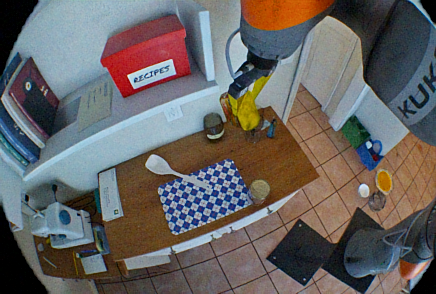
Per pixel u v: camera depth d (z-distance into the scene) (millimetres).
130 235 617
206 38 297
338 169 1685
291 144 827
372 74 132
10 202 282
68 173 658
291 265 1232
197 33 308
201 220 658
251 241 1382
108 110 352
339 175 1650
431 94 71
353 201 1491
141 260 858
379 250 394
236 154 808
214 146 832
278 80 819
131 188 728
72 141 315
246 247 1354
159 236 623
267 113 927
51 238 586
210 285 1178
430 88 70
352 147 1814
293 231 1392
